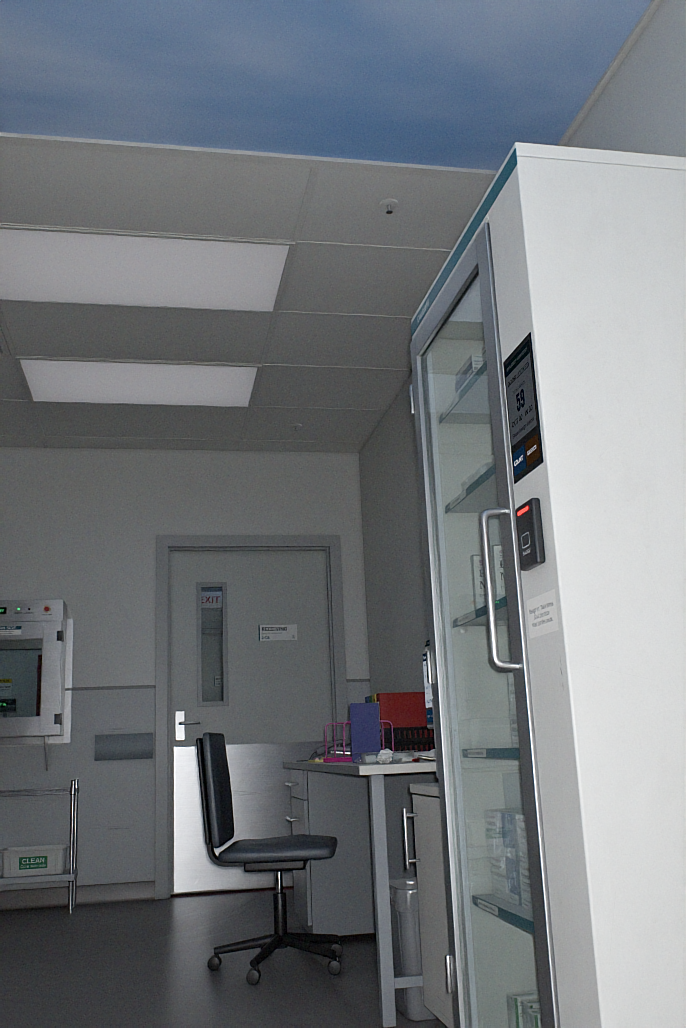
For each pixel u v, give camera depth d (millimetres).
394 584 5395
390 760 3016
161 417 5539
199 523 6048
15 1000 3275
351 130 3034
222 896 5458
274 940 3571
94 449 6035
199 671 5880
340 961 3668
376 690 5828
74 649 5712
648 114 2604
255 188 3322
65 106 2859
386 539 5589
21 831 5410
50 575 5791
